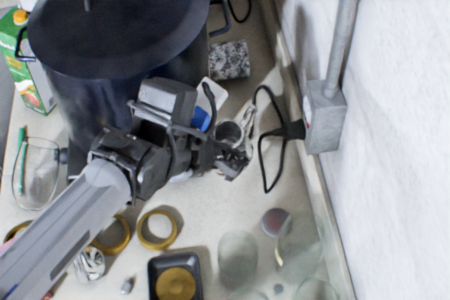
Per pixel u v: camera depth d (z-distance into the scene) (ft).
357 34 2.019
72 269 2.851
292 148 3.315
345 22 1.945
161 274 2.813
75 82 2.344
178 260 2.853
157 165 1.784
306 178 3.132
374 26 1.821
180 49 2.364
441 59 1.346
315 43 2.696
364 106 2.050
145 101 1.879
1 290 1.263
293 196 3.111
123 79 2.314
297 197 3.107
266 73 3.697
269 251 2.907
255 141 3.353
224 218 3.033
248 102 3.541
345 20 1.936
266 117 3.464
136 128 1.907
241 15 4.068
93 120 2.552
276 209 3.038
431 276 1.554
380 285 2.066
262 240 2.947
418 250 1.647
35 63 3.177
